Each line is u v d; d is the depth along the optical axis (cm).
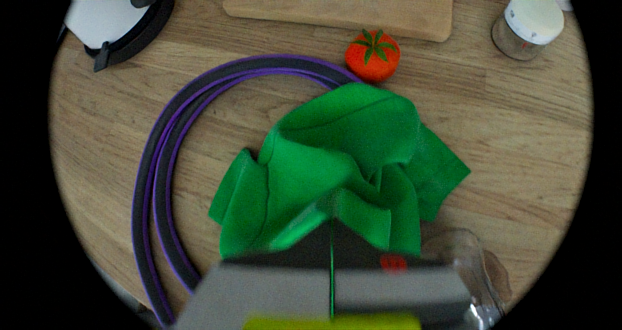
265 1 30.7
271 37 30.7
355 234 10.3
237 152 26.0
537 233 19.1
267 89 28.2
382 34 23.7
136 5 29.3
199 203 24.6
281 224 20.2
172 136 25.9
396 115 21.3
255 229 20.2
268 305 5.6
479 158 22.3
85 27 27.1
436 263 7.3
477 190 21.4
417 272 6.7
